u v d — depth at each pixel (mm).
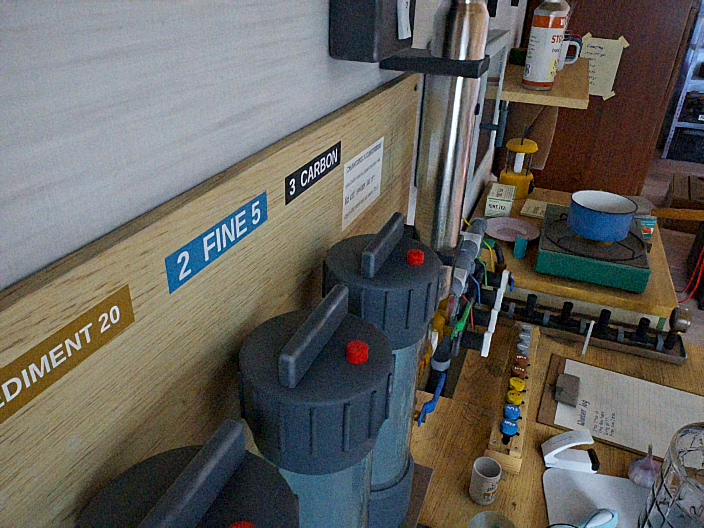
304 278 524
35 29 231
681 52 2080
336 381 353
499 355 1188
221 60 357
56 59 243
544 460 935
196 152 352
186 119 336
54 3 236
